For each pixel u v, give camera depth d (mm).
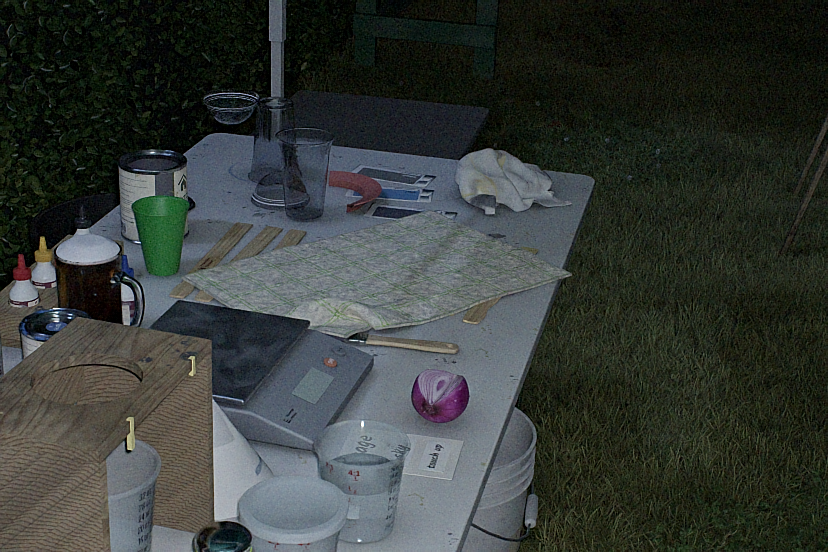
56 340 1400
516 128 5224
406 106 5359
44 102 3637
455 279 2142
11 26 3411
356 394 1800
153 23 4295
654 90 5718
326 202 2435
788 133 5348
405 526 1529
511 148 5009
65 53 3676
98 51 3872
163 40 4387
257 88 5254
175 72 4516
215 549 1273
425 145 4930
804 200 4142
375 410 1764
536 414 3305
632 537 2822
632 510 2885
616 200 4542
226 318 1856
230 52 4918
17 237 3610
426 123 5168
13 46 3439
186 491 1481
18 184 3512
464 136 5041
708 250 4216
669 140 5186
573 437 3126
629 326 3713
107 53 3924
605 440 3087
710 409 3302
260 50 5297
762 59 6319
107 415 1267
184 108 4630
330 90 5567
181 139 4640
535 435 2473
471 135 5055
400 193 2489
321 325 1969
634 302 3841
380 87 5647
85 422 1254
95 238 1825
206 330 1820
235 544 1279
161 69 4402
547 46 6448
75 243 1807
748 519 2875
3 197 3405
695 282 3969
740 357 3506
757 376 3464
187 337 1418
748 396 3331
